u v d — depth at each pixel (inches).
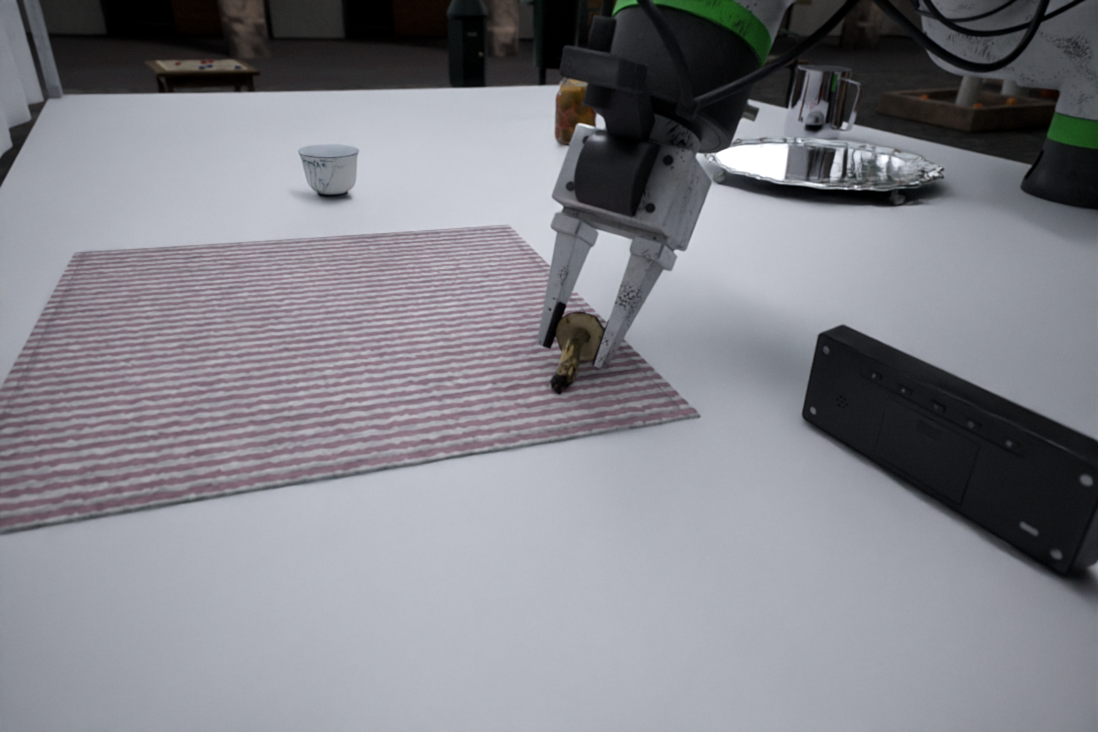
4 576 13.48
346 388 19.41
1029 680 12.19
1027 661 12.52
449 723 11.10
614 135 19.08
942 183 41.06
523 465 16.82
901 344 23.02
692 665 12.15
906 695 11.82
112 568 13.69
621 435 18.03
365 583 13.51
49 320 22.38
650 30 18.59
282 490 15.78
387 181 38.09
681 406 19.14
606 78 16.25
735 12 18.39
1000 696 11.89
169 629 12.50
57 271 25.99
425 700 11.43
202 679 11.67
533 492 15.97
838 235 32.47
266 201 34.24
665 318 24.20
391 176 39.00
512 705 11.39
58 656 12.00
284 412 18.30
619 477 16.54
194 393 18.96
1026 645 12.81
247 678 11.70
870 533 15.18
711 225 33.25
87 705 11.25
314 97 59.71
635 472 16.72
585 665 12.08
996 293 26.97
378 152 43.72
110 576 13.52
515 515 15.29
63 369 19.84
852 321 24.44
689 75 17.08
